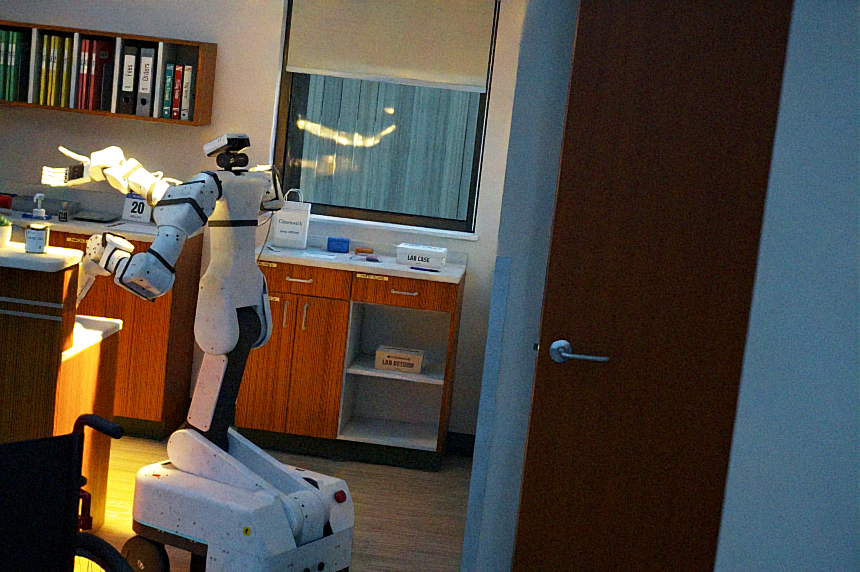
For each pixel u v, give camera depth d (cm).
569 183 432.0
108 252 485.9
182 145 699.8
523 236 457.0
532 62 449.7
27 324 482.9
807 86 86.4
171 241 463.5
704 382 443.8
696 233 436.8
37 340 483.3
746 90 431.5
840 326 67.5
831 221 73.1
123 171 531.8
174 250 464.6
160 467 502.2
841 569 61.0
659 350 441.4
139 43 694.7
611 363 441.0
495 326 461.4
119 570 348.7
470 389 702.1
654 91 429.6
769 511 81.4
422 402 704.5
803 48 89.9
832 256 71.6
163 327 662.7
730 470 100.0
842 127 73.2
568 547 448.7
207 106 687.1
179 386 693.9
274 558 470.2
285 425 672.0
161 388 666.6
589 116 429.4
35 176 708.7
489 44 686.2
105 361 534.1
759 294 96.2
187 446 499.4
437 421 705.1
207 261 706.1
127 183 531.6
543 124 451.9
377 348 703.2
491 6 684.2
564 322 438.1
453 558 561.8
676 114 431.1
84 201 706.1
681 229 436.3
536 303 459.4
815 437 70.4
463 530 595.9
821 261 74.5
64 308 483.1
